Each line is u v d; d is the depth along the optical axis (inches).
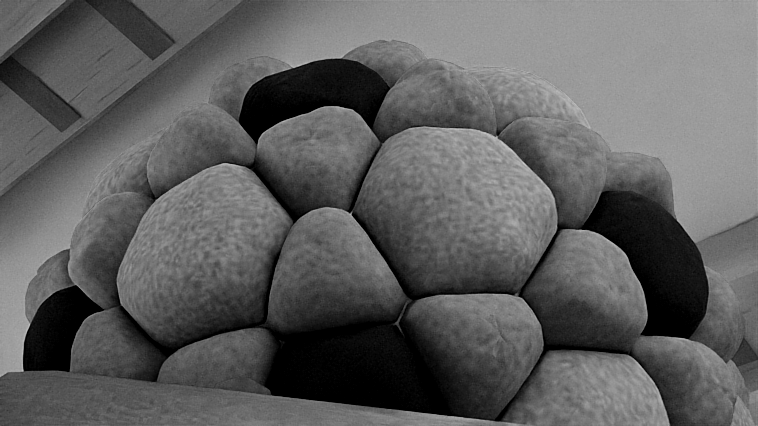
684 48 7.81
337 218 4.69
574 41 7.90
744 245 8.16
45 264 5.74
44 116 8.32
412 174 4.76
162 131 5.56
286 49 8.25
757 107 7.92
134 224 5.20
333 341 4.59
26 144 8.45
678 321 4.96
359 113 5.15
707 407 4.82
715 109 7.97
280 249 4.82
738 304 5.32
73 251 5.30
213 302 4.72
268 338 4.71
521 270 4.71
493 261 4.66
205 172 5.02
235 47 8.30
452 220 4.69
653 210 5.07
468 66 8.10
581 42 7.90
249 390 2.07
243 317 4.74
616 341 4.74
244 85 5.57
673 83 7.93
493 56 8.04
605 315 4.66
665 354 4.83
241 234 4.78
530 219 4.76
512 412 4.58
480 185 4.76
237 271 4.73
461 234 4.68
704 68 7.85
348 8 8.04
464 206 4.72
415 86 5.14
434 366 4.55
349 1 8.02
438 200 4.72
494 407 4.52
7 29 7.81
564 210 4.96
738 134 8.03
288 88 5.20
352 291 4.60
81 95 8.20
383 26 8.06
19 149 8.48
